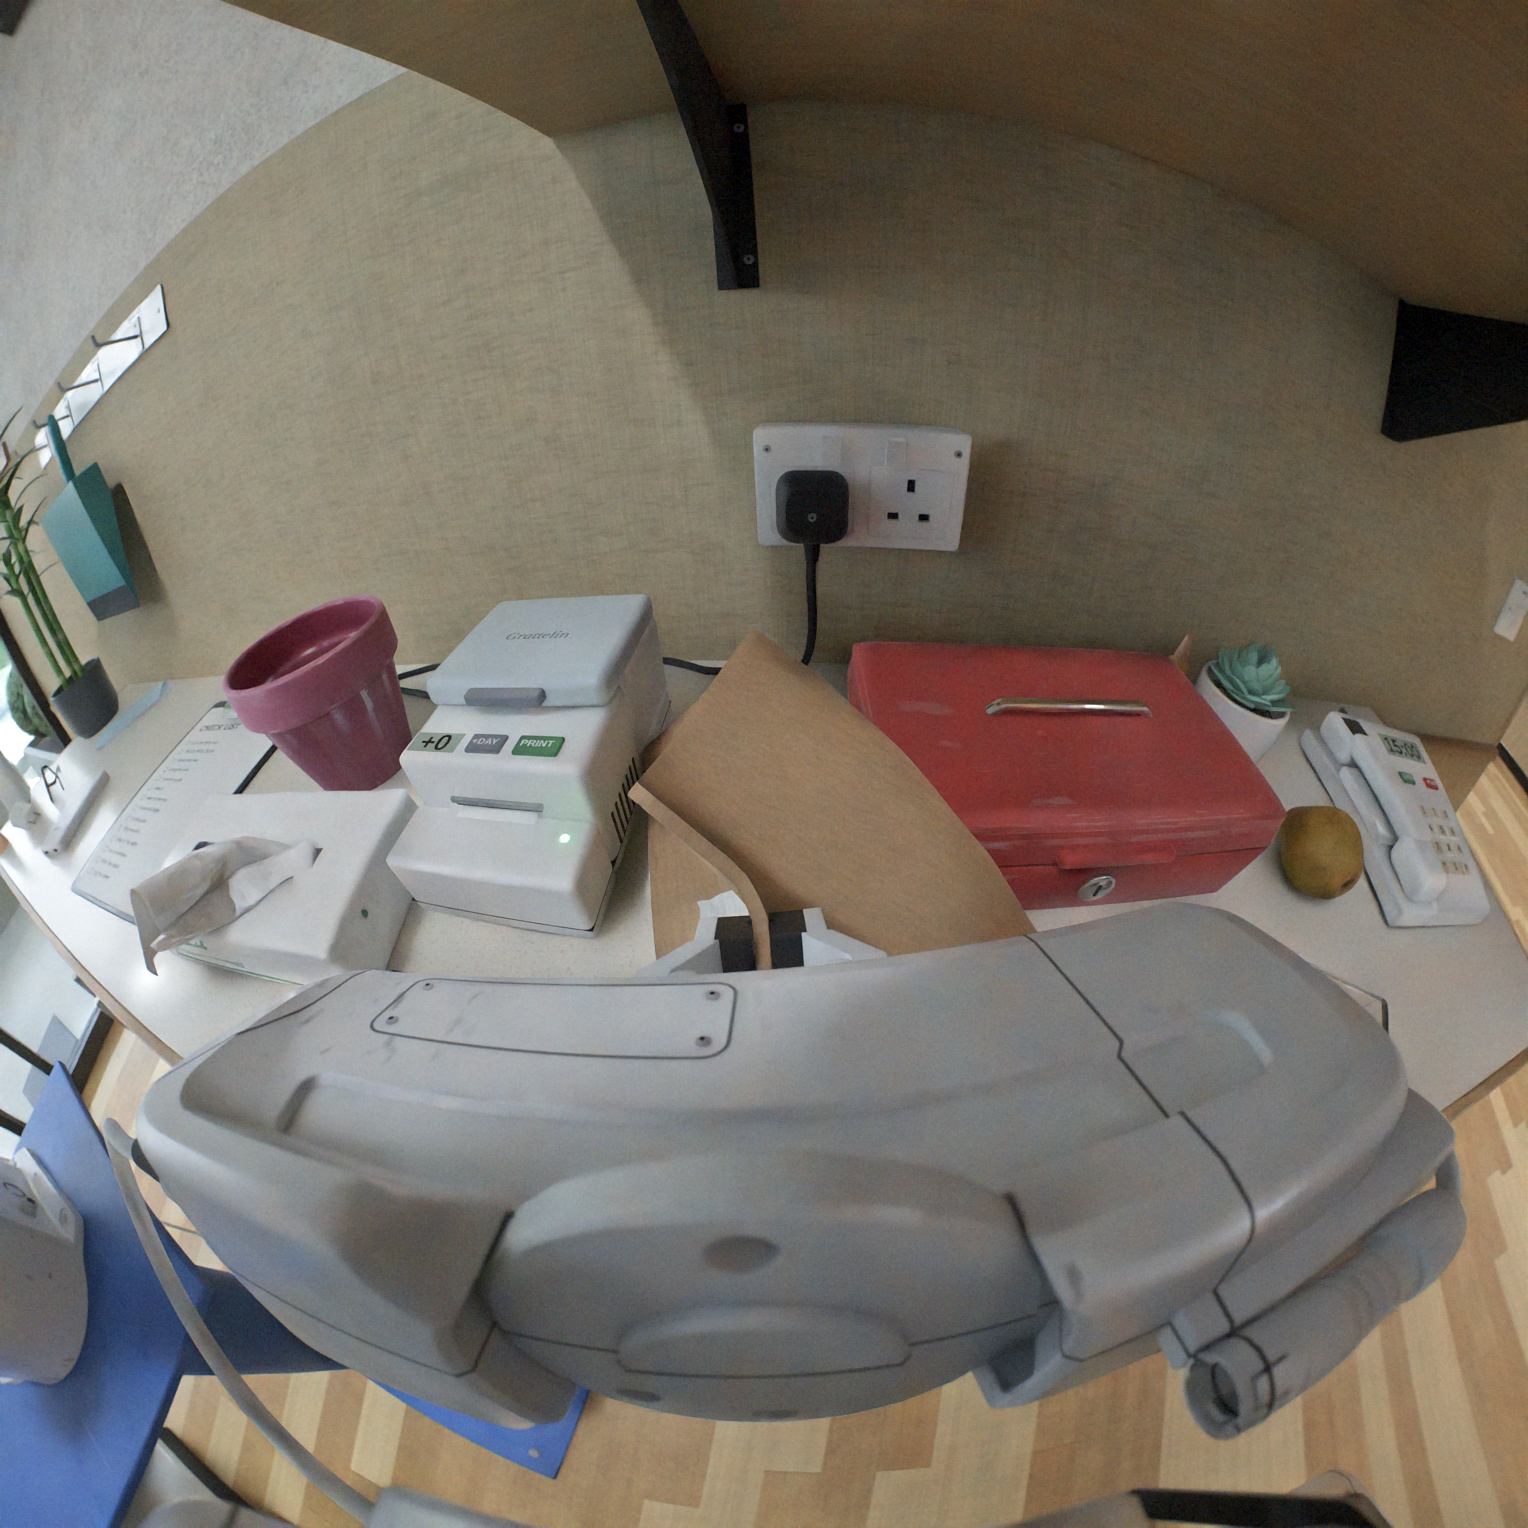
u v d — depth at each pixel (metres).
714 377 0.330
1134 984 0.068
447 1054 0.073
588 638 0.310
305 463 0.389
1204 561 0.343
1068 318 0.257
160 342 0.277
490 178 0.231
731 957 0.130
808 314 0.293
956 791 0.235
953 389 0.310
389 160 0.208
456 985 0.095
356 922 0.247
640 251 0.273
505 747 0.270
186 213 0.183
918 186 0.220
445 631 0.507
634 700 0.328
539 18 0.079
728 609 0.455
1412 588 0.268
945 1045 0.066
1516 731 0.966
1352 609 0.315
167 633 0.561
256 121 0.140
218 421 0.353
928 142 0.195
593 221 0.258
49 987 0.938
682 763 0.185
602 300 0.298
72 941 0.252
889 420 0.333
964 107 0.165
